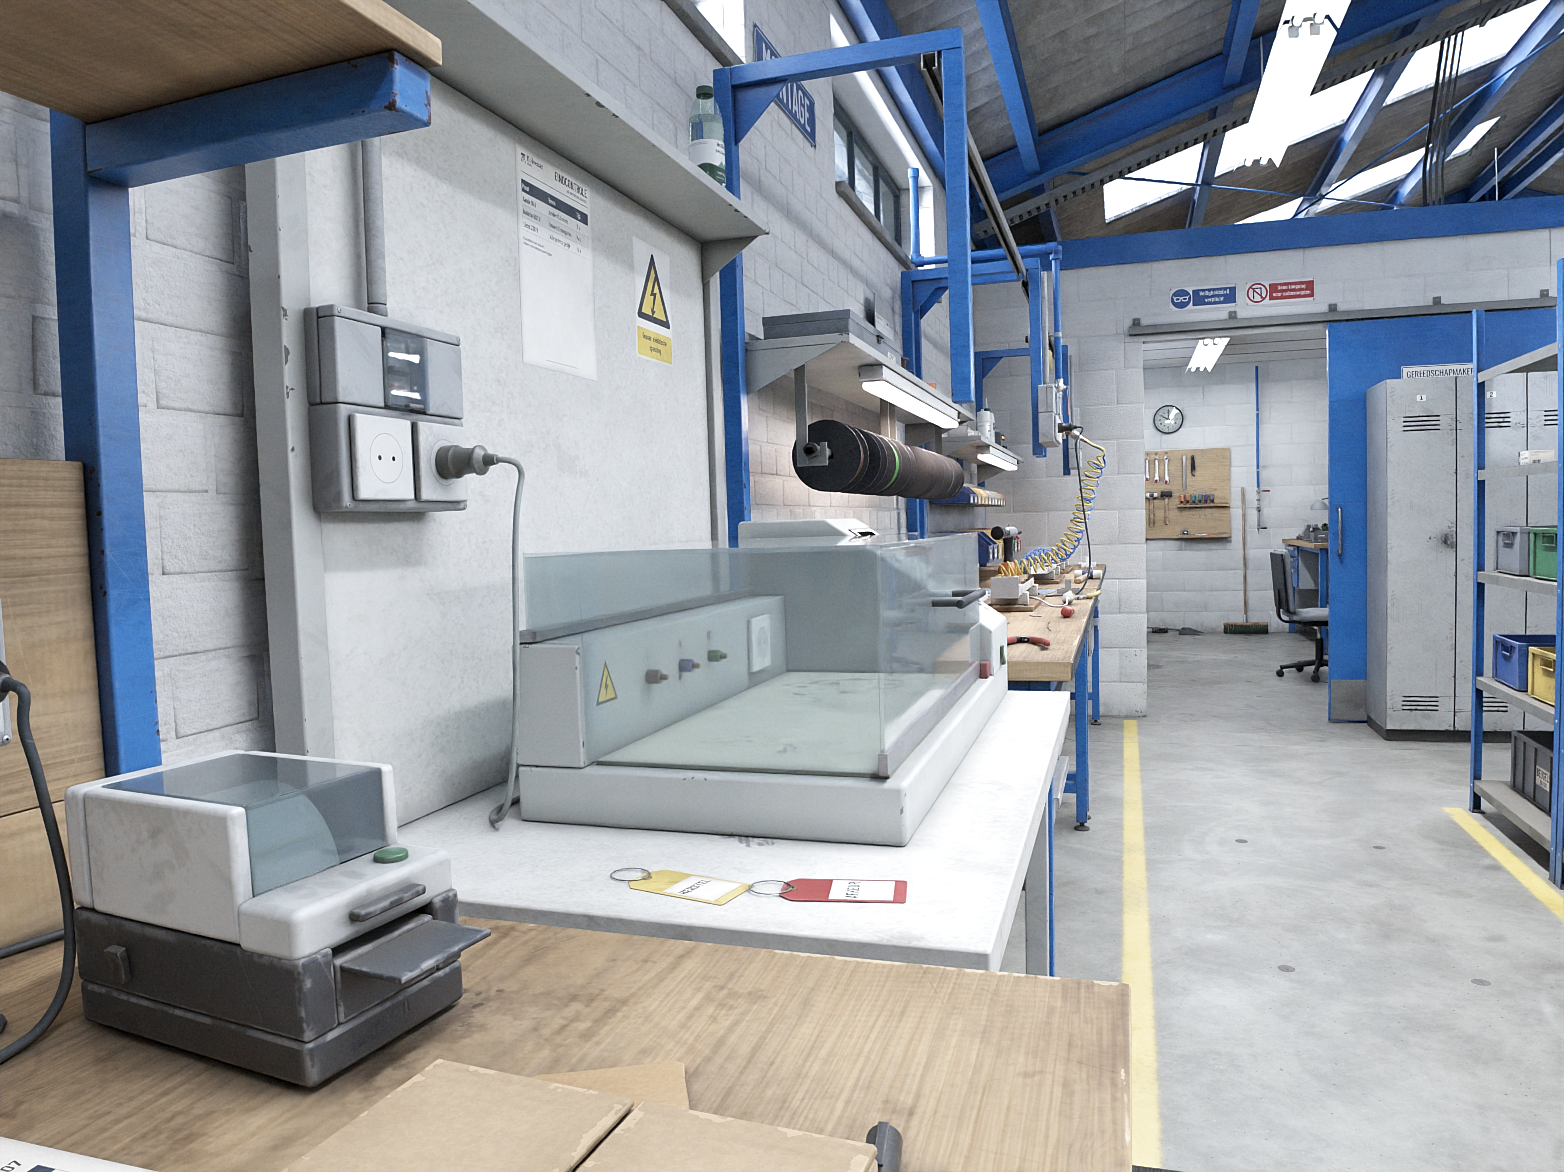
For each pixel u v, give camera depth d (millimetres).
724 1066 557
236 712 1007
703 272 1993
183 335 954
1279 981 2540
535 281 1425
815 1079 541
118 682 803
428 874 614
